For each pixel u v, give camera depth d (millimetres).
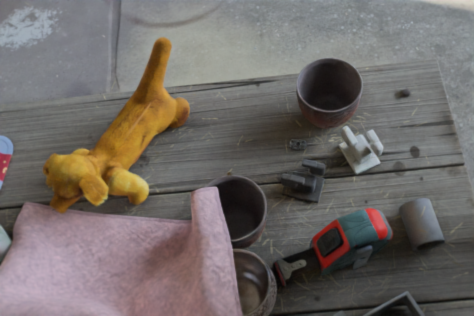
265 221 618
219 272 570
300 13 1900
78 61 1896
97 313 546
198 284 570
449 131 700
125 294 633
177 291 592
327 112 649
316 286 630
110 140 646
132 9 1977
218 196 613
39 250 643
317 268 623
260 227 599
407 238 645
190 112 748
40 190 716
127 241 672
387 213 660
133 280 646
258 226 594
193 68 1839
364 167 683
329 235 591
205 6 1952
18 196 715
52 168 595
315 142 711
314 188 669
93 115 760
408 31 1826
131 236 674
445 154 687
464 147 1626
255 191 625
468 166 1599
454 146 691
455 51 1776
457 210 654
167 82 1824
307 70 684
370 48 1810
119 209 694
